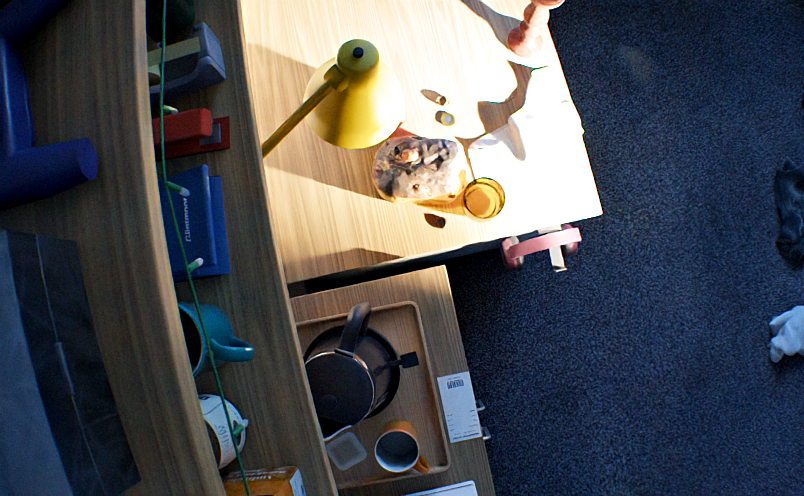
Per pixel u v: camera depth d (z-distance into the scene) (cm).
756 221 182.6
